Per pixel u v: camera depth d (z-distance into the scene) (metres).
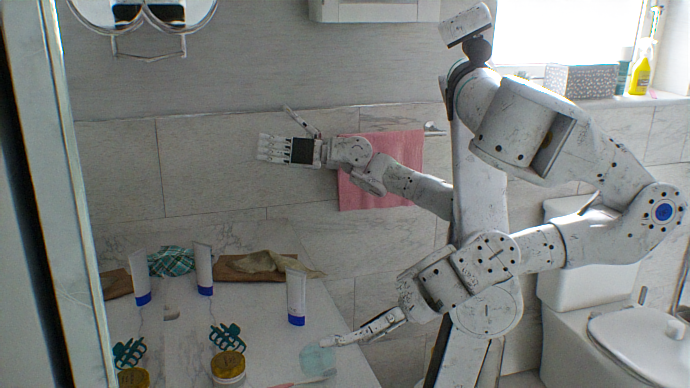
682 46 2.106
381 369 2.097
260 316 1.224
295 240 1.581
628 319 1.936
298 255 1.496
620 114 2.026
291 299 1.174
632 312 1.980
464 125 1.046
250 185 1.661
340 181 1.644
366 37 1.623
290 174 1.690
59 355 0.178
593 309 2.083
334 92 1.652
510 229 2.053
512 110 0.853
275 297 1.298
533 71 2.064
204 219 1.653
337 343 0.886
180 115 1.521
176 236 1.589
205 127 1.556
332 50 1.604
